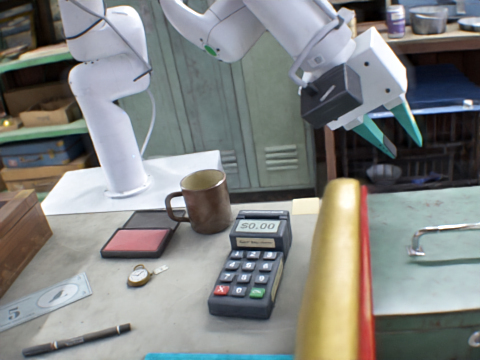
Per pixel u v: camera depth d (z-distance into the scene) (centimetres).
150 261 73.3
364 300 24.7
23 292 70.8
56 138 244.1
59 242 83.3
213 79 202.6
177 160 119.3
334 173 202.2
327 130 192.9
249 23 55.2
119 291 67.6
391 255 51.3
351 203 32.8
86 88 92.2
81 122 233.3
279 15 49.9
